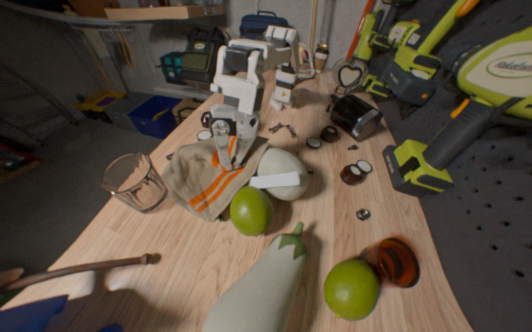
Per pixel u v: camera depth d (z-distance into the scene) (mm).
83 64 1632
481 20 231
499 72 151
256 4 910
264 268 155
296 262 165
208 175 281
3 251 817
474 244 177
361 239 233
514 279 146
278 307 126
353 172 293
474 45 194
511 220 155
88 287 159
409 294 182
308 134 395
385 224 251
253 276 148
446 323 163
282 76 377
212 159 270
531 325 138
